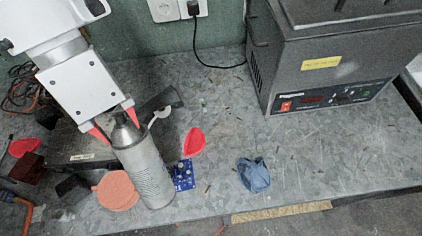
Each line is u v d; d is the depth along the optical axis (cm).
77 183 55.4
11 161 66.7
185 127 69.4
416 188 115.9
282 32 43.1
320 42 43.8
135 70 83.1
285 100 59.9
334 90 58.9
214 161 63.2
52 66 25.7
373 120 67.1
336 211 130.5
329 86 57.1
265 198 57.4
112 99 30.0
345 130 65.9
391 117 67.2
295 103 61.9
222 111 71.7
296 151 63.4
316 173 59.9
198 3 64.5
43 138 70.2
